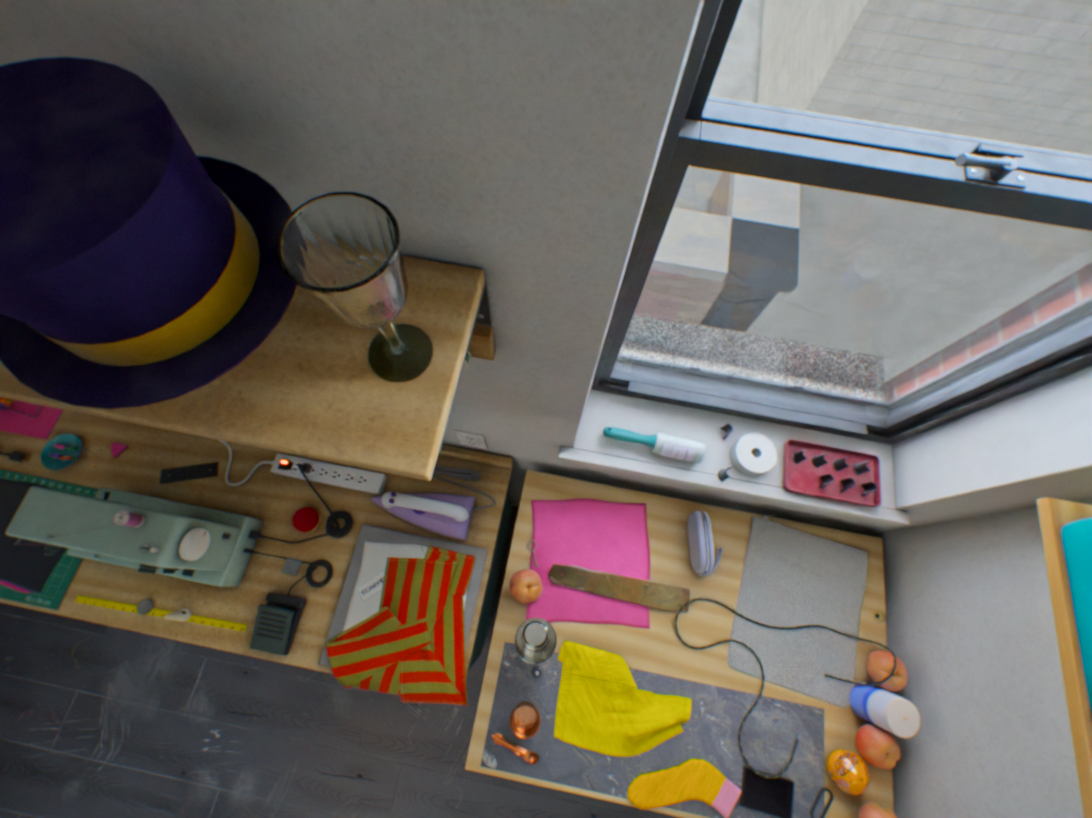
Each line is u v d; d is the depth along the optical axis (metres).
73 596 1.217
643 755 1.085
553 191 0.415
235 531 1.177
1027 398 0.820
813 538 1.238
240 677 1.826
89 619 1.200
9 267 0.263
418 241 0.515
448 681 1.146
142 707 1.787
